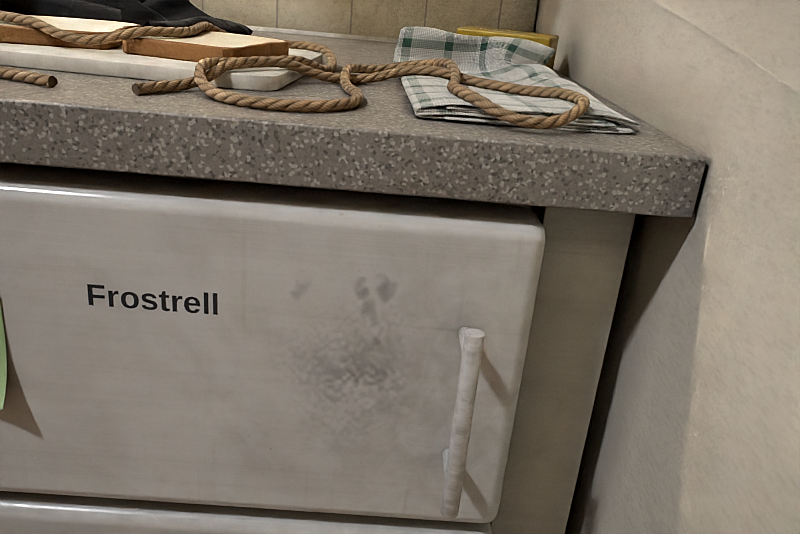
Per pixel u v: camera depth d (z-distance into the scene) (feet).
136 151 1.363
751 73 1.248
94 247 1.445
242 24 2.880
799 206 1.075
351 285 1.476
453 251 1.447
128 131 1.348
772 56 1.184
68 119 1.340
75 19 2.074
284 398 1.581
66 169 1.515
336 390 1.573
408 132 1.354
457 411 1.431
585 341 1.710
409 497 1.685
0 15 1.797
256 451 1.635
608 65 2.069
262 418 1.601
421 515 1.708
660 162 1.369
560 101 1.641
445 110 1.487
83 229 1.430
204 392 1.575
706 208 1.379
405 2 3.112
